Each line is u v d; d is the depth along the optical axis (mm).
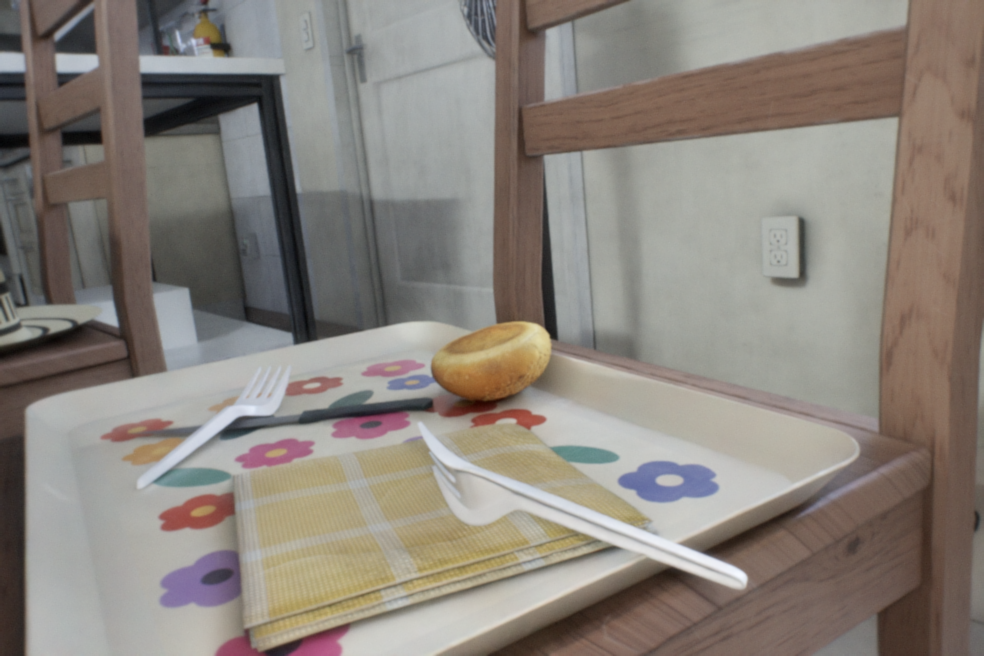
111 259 816
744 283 1539
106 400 521
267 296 3355
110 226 809
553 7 585
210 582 281
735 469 335
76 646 239
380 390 513
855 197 1338
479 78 2144
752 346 1555
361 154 2657
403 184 2534
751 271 1522
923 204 343
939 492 356
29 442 414
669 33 1553
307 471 353
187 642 245
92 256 3247
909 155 347
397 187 2565
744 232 1516
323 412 461
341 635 241
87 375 794
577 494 308
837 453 311
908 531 356
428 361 580
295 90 2785
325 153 2713
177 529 329
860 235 1344
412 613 249
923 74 340
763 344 1535
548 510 267
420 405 460
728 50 1463
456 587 255
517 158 630
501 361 439
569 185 1841
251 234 3292
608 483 333
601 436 390
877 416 1387
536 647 231
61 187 992
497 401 464
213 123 3367
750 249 1514
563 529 279
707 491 316
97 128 2476
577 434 396
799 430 334
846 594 335
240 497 333
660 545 230
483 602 251
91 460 429
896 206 354
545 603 217
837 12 1297
